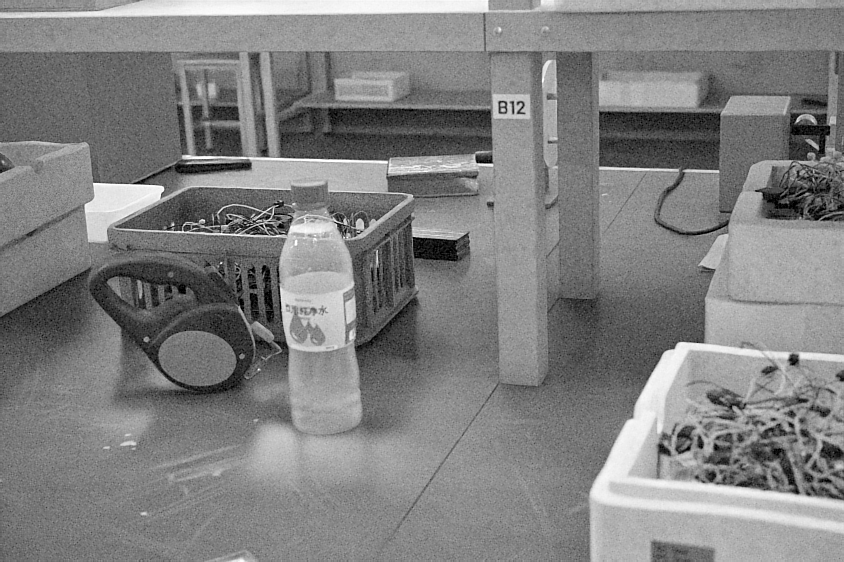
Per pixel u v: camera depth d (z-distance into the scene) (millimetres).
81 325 1481
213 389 1268
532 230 1201
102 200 1935
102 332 1455
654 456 937
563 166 1444
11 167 1524
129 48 1267
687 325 1386
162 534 1005
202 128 6514
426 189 1960
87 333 1454
